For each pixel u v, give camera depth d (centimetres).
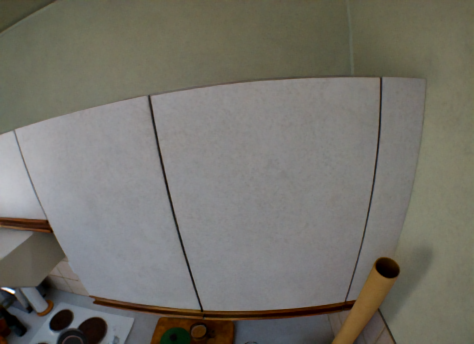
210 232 42.9
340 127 33.7
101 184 41.3
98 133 37.4
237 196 39.6
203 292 50.1
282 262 44.5
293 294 48.2
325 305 49.2
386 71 40.7
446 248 26.4
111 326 89.2
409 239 36.8
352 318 37.2
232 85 32.9
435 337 25.2
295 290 47.7
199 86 35.2
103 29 57.7
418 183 34.3
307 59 57.5
